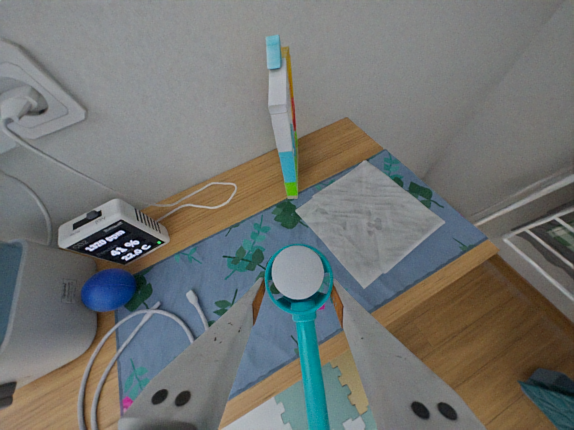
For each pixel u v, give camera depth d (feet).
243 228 1.134
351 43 1.081
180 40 0.757
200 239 1.133
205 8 0.720
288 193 1.139
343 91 1.316
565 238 1.398
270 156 1.389
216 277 1.014
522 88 2.098
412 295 0.878
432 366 2.732
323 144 1.388
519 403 2.455
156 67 0.786
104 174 1.017
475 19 1.346
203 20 0.743
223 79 0.932
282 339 0.849
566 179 1.256
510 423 2.381
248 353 0.838
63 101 0.711
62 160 0.881
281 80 0.690
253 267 1.016
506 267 3.098
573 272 2.031
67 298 0.872
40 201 0.875
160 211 1.264
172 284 1.022
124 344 0.889
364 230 1.030
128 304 0.996
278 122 0.723
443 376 2.668
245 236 1.108
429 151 2.913
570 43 1.704
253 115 1.151
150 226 1.004
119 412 0.791
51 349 0.756
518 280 3.019
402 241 0.974
